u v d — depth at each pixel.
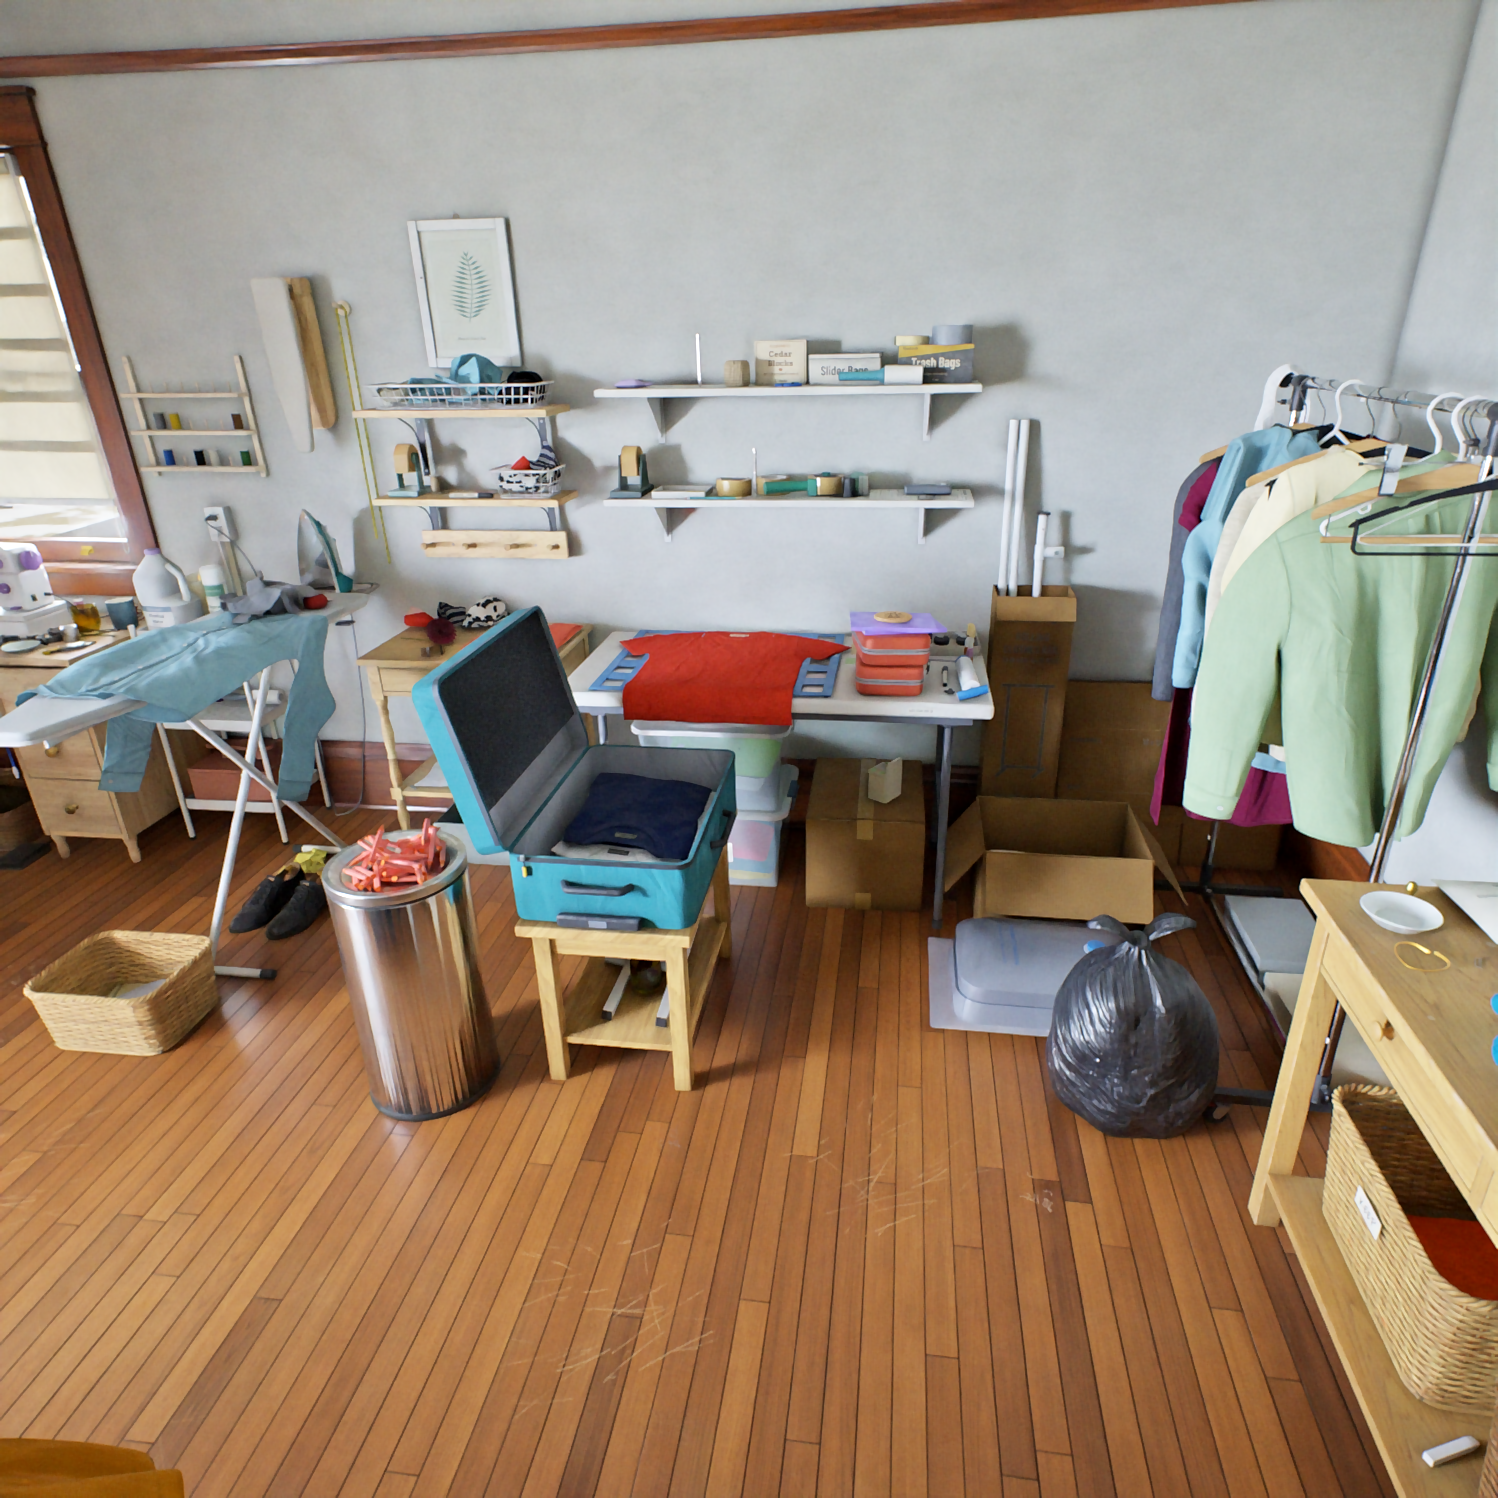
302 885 3.059
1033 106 2.590
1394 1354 1.571
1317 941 1.722
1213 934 2.883
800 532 3.125
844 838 2.949
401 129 2.830
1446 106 2.474
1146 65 2.523
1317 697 1.900
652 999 2.457
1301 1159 2.118
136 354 3.209
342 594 3.182
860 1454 1.588
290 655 2.694
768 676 2.787
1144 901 2.655
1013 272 2.748
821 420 2.979
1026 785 3.132
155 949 2.692
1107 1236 1.949
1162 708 3.129
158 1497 0.830
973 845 2.839
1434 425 1.758
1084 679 3.184
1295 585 1.844
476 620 3.236
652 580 3.261
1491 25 2.340
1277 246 2.637
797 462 3.039
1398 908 1.619
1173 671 2.421
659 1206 2.034
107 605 3.329
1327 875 2.926
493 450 3.163
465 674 2.119
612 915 2.127
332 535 3.363
